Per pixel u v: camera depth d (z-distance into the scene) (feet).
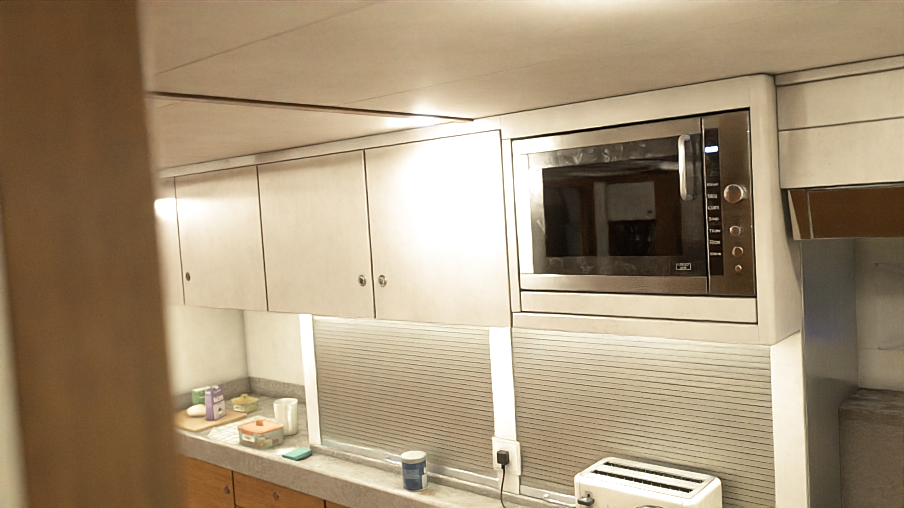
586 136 5.812
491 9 2.943
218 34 3.069
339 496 8.191
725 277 5.201
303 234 8.161
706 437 6.074
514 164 6.275
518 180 6.262
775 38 3.854
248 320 12.709
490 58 3.915
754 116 4.981
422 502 7.365
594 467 6.271
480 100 5.431
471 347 7.609
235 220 8.973
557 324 6.128
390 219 7.275
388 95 4.937
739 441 5.901
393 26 3.116
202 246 9.493
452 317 6.862
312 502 8.594
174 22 2.848
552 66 4.255
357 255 7.625
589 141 5.799
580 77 4.693
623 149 5.622
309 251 8.119
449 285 6.853
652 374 6.336
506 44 3.599
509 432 7.344
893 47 4.321
